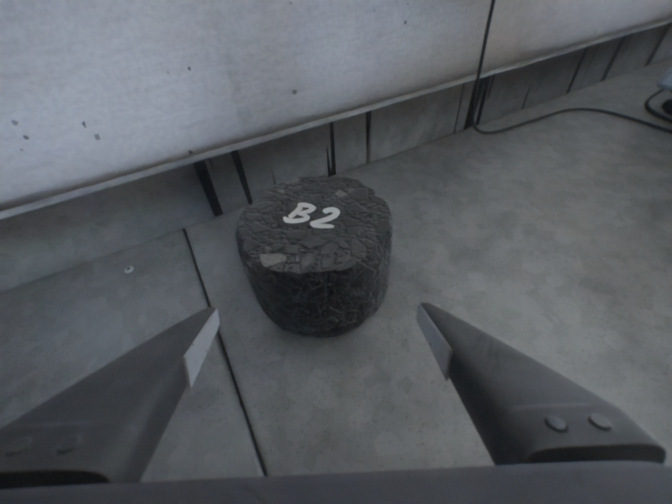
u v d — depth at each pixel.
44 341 0.230
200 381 0.203
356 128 0.330
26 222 0.242
